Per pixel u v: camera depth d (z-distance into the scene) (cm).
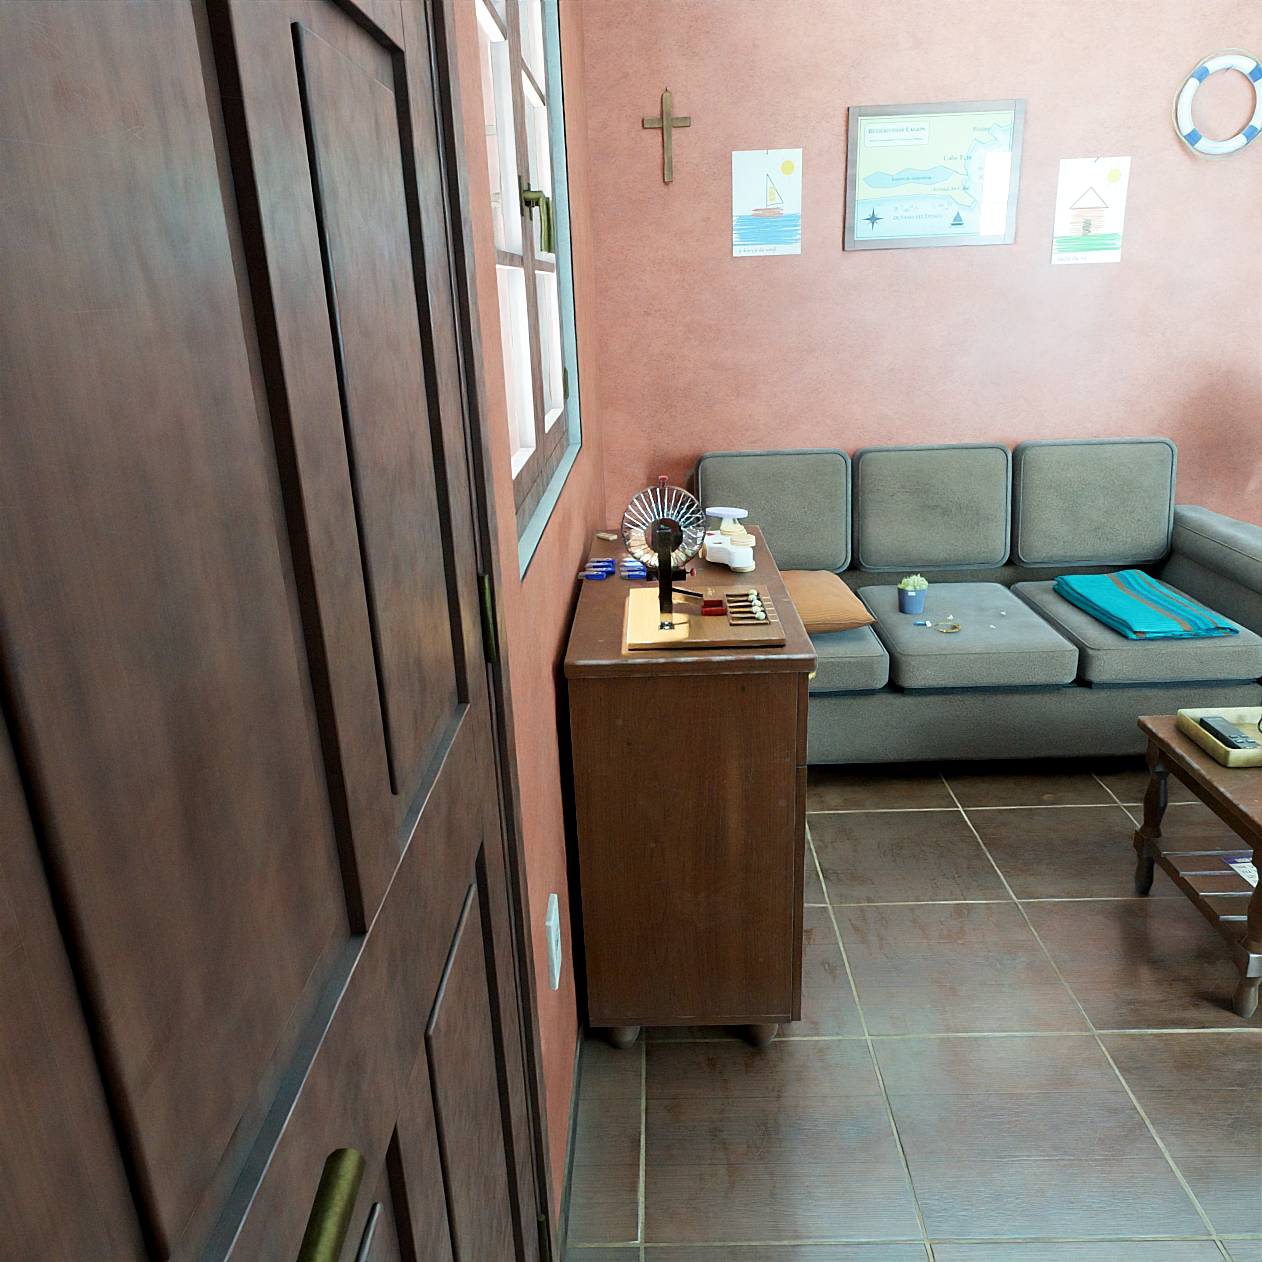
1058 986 198.2
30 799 28.8
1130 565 322.4
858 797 273.4
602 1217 152.7
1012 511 312.0
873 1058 181.9
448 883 79.1
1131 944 209.7
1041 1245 145.6
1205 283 310.3
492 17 138.0
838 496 308.2
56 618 29.5
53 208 29.9
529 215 170.7
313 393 51.1
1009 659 260.5
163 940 35.1
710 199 304.6
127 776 33.1
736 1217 151.8
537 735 137.3
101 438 32.1
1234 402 322.2
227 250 42.1
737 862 168.6
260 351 47.0
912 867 240.0
